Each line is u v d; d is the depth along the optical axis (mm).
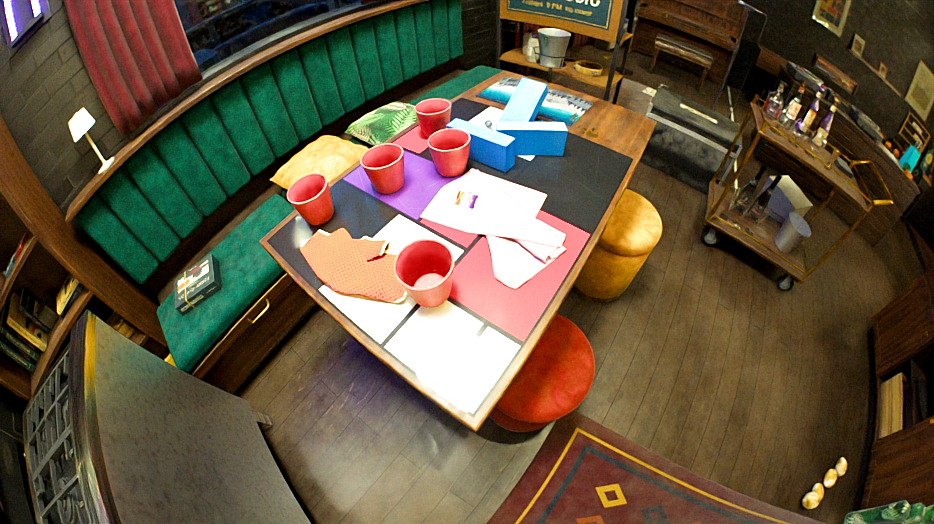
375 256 647
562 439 1059
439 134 792
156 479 316
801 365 1089
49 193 399
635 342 1287
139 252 840
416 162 861
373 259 652
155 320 926
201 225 1151
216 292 941
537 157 864
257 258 1033
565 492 932
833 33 1633
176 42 630
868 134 1205
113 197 659
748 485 807
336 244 649
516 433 1087
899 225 1764
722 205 1547
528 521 873
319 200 665
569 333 868
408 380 511
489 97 1098
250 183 1309
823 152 967
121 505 178
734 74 3247
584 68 1936
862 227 1583
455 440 1076
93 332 354
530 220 684
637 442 1025
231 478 572
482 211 711
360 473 983
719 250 1580
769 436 918
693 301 1391
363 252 648
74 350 291
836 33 1595
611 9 1429
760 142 2147
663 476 919
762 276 1453
